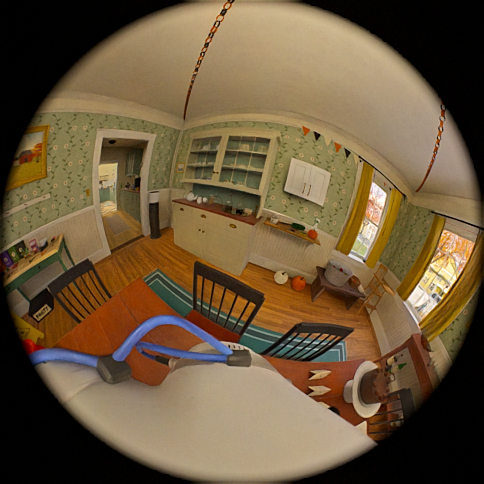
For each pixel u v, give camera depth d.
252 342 0.908
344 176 1.096
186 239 1.922
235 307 1.299
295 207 1.594
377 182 0.869
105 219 2.047
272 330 1.068
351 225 1.233
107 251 1.124
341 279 1.217
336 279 1.265
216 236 1.664
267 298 1.512
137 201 2.105
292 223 1.612
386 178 0.623
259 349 0.837
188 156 1.495
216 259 1.820
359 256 1.431
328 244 1.567
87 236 0.664
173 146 1.726
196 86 0.479
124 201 2.571
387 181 0.661
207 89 0.580
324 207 1.417
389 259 1.007
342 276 1.196
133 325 0.256
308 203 1.497
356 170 0.950
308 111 0.739
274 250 1.952
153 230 2.002
